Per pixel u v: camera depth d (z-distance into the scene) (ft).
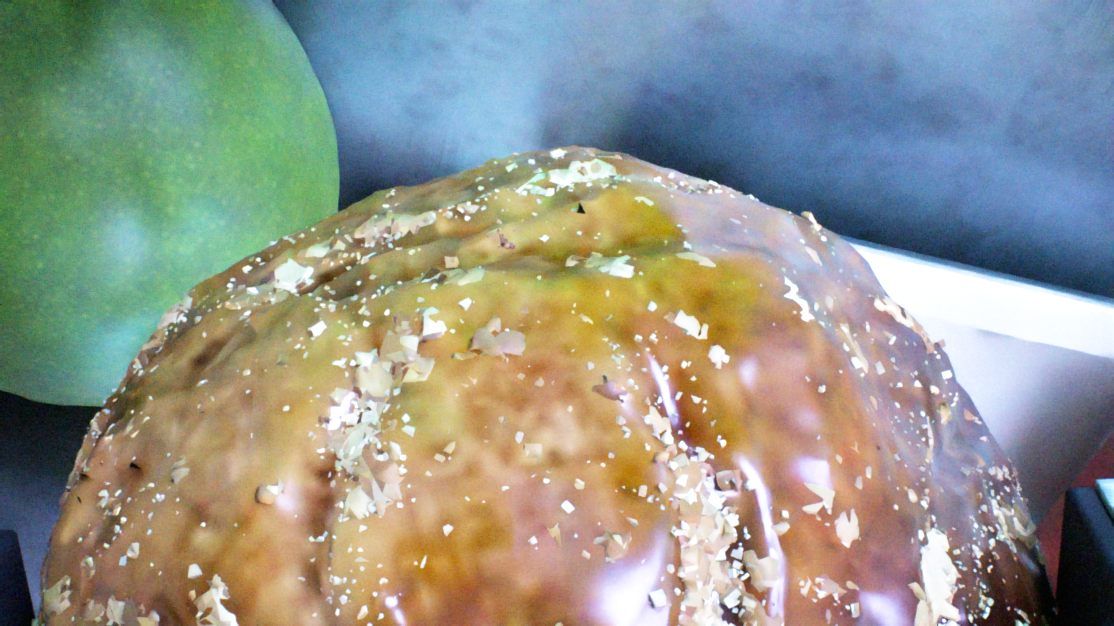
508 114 0.796
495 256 0.319
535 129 0.801
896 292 0.756
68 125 0.600
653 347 0.294
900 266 0.746
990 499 0.348
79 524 0.312
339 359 0.296
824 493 0.289
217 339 0.327
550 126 0.799
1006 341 0.874
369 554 0.273
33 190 0.603
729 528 0.282
